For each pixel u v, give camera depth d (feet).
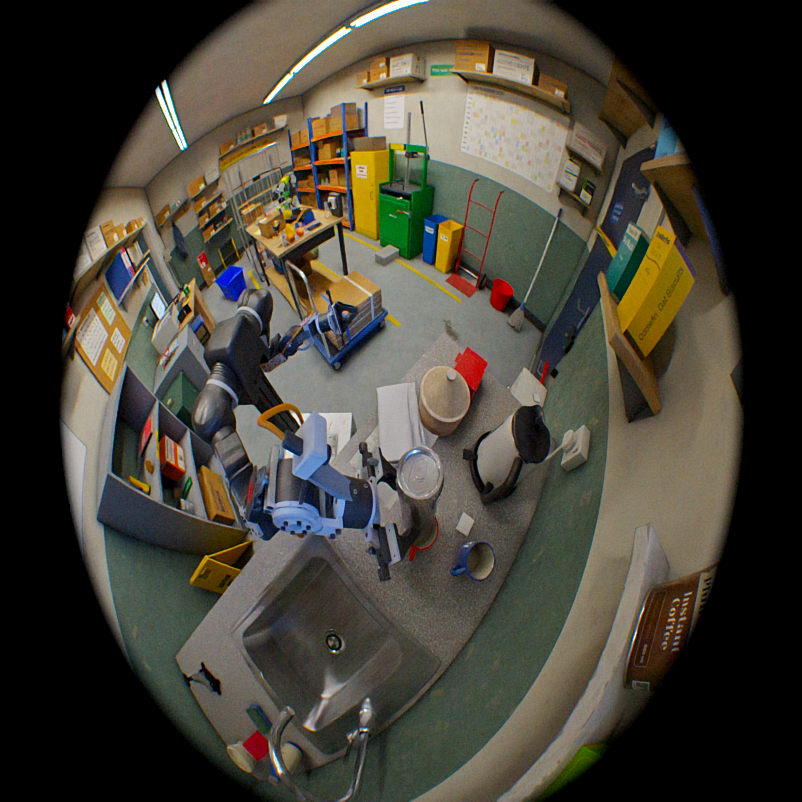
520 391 3.310
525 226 5.473
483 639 1.049
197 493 2.560
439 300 7.589
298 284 6.685
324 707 0.921
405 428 1.827
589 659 0.240
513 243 6.249
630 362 0.607
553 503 1.430
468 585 1.423
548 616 0.686
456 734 0.408
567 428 1.867
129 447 1.190
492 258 7.337
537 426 1.237
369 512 0.763
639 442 0.616
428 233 7.735
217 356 1.066
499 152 4.342
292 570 1.387
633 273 0.600
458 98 3.646
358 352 6.306
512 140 3.715
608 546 0.561
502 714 0.367
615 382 1.133
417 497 0.734
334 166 9.584
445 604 1.355
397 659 1.161
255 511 0.615
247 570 1.294
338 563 1.472
